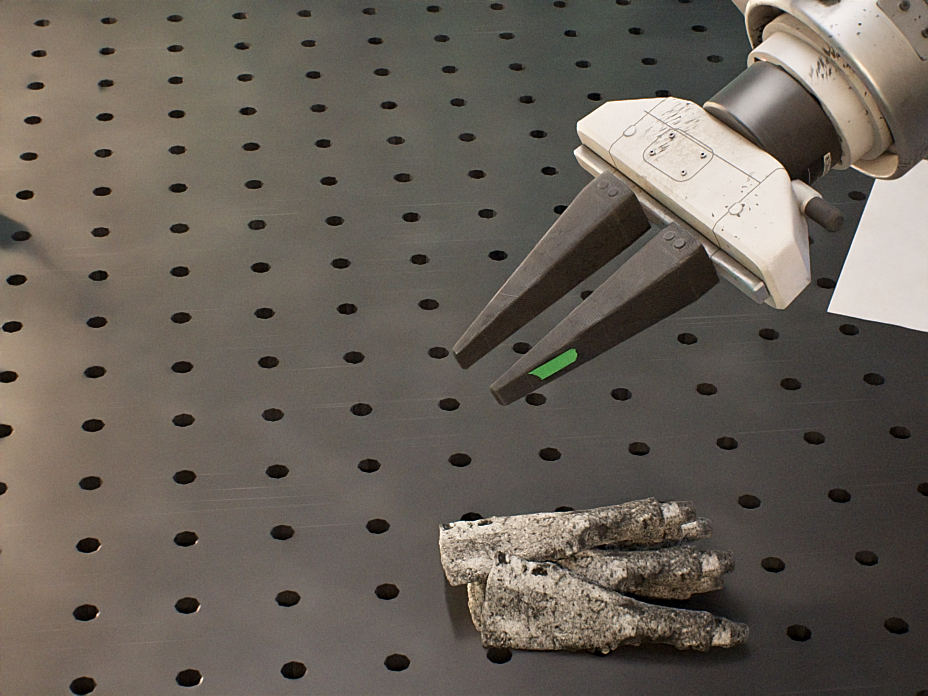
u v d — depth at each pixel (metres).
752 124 0.814
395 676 0.969
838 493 1.096
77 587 1.016
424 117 1.427
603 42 1.530
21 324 1.207
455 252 1.282
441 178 1.357
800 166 0.820
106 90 1.450
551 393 1.160
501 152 1.388
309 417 1.136
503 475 1.097
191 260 1.267
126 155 1.374
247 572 1.028
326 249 1.281
